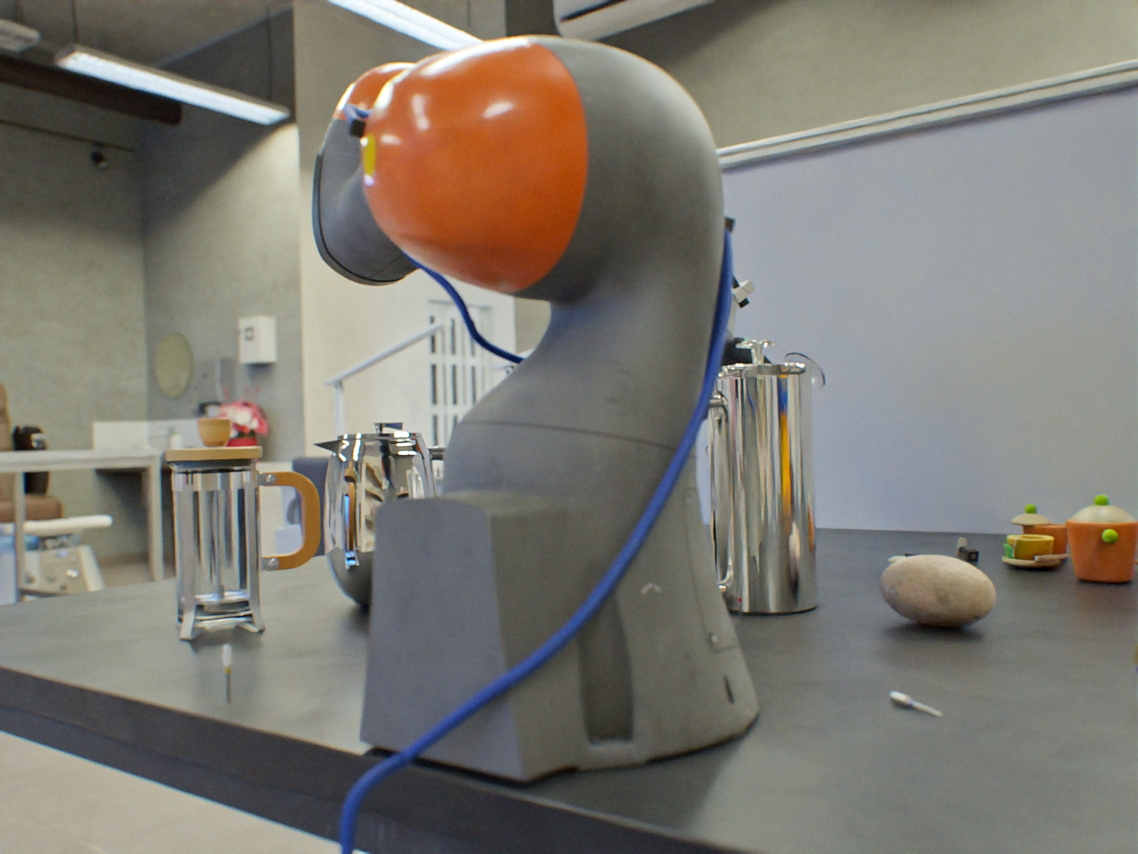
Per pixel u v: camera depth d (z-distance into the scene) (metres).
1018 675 0.704
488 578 0.519
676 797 0.490
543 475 0.571
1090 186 1.494
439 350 7.554
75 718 0.762
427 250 0.597
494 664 0.518
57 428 7.061
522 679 0.508
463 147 0.550
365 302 6.913
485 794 0.513
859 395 1.710
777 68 4.948
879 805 0.472
